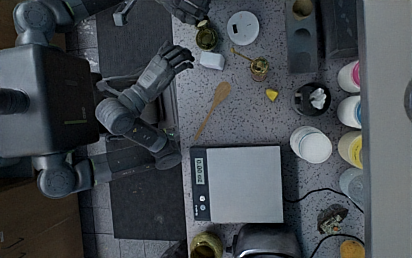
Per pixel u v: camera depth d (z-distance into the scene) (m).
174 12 0.541
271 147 0.795
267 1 0.845
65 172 0.722
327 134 0.835
